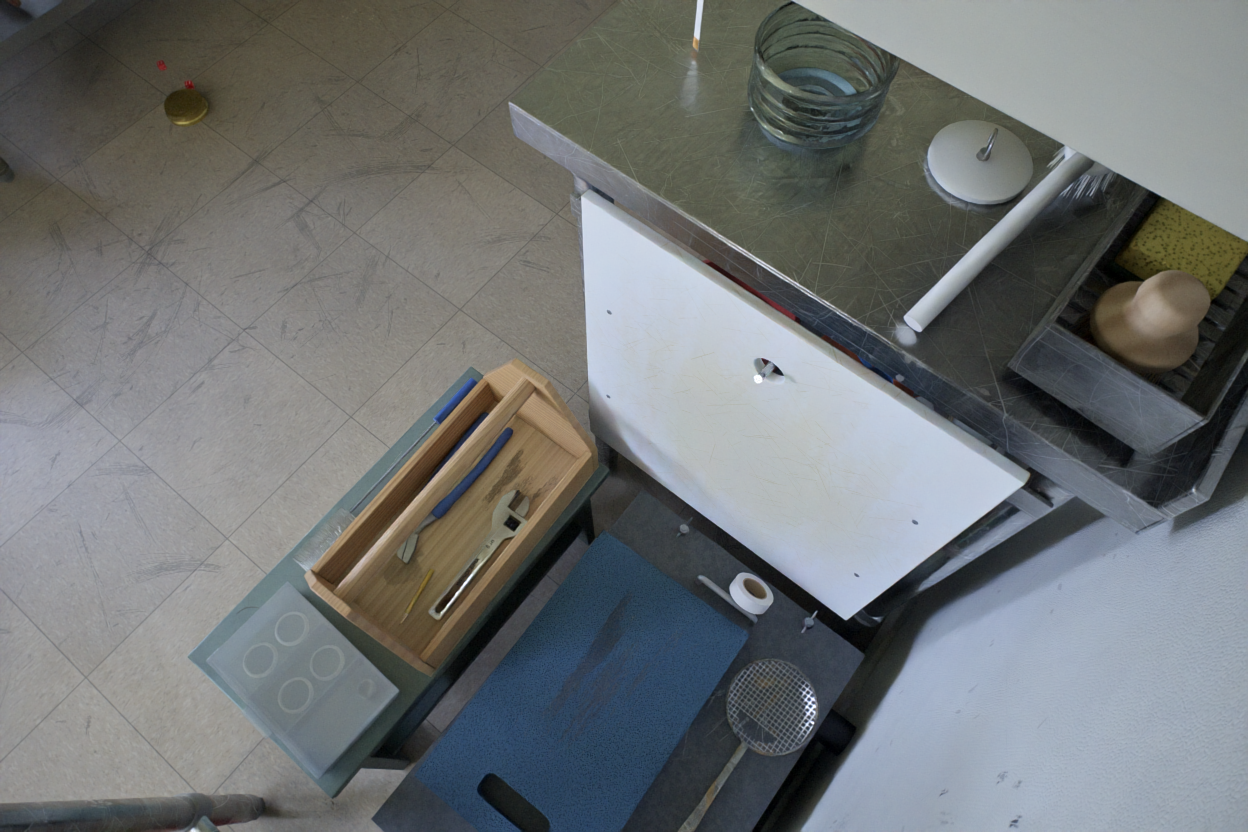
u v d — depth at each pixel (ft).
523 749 3.315
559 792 3.251
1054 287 2.059
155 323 5.392
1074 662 1.970
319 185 5.859
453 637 3.495
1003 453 4.706
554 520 3.817
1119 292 1.822
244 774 4.295
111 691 4.458
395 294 5.493
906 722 2.982
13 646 4.552
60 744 4.349
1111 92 0.333
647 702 3.390
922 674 3.231
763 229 2.126
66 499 4.899
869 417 2.303
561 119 2.273
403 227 5.715
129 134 6.039
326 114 6.128
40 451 5.022
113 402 5.159
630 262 2.528
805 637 3.613
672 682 3.423
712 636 3.500
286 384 5.217
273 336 5.358
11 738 4.359
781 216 2.143
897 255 2.096
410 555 3.697
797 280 2.063
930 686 3.007
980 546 2.672
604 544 3.661
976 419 2.000
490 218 5.751
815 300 2.062
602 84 2.327
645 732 3.343
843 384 2.266
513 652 3.469
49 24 5.459
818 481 2.793
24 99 6.171
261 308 5.443
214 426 5.096
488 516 3.820
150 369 5.255
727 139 2.248
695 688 3.414
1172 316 1.678
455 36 6.461
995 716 2.210
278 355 5.301
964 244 2.111
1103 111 0.341
